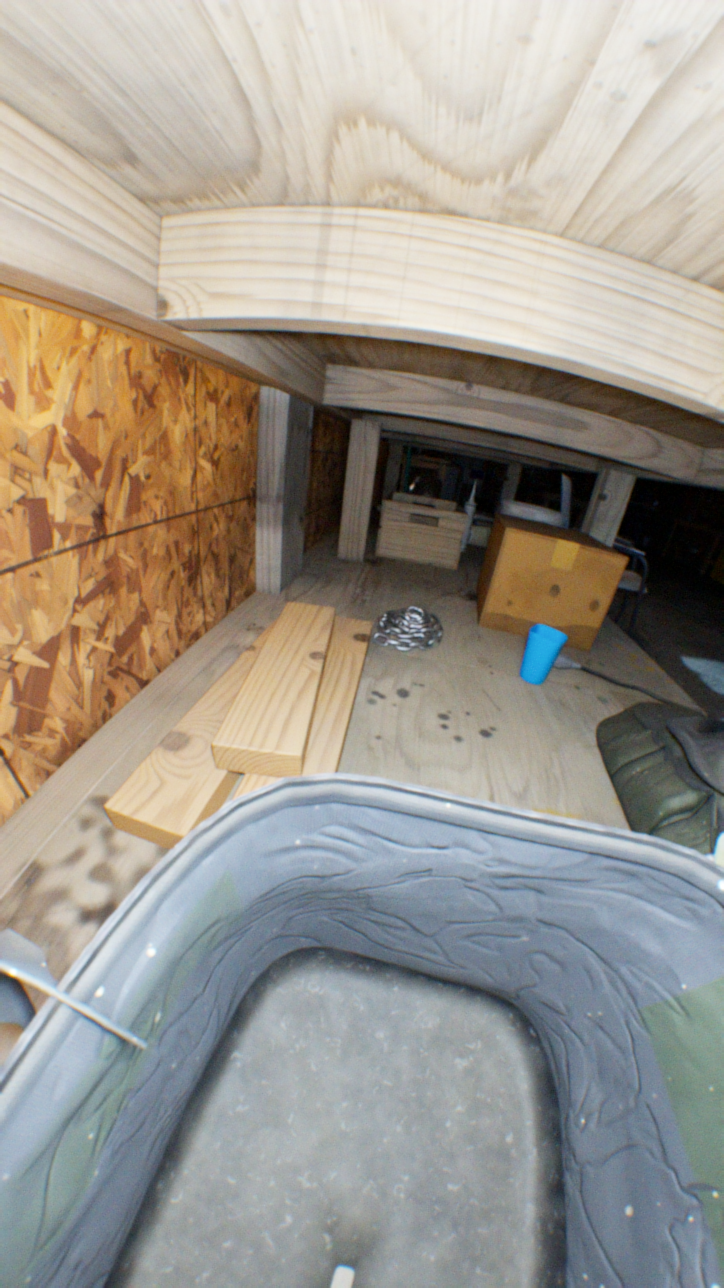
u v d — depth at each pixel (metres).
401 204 0.190
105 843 0.289
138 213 0.184
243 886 0.131
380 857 0.145
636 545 5.390
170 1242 0.085
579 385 0.540
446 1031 0.205
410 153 0.141
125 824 0.292
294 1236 0.098
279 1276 0.080
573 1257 0.077
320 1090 0.167
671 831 0.276
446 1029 0.206
